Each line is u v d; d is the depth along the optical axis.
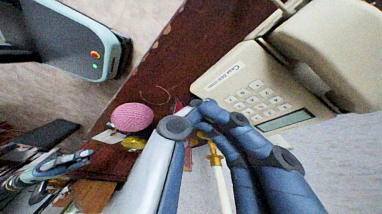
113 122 0.185
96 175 0.590
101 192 0.570
